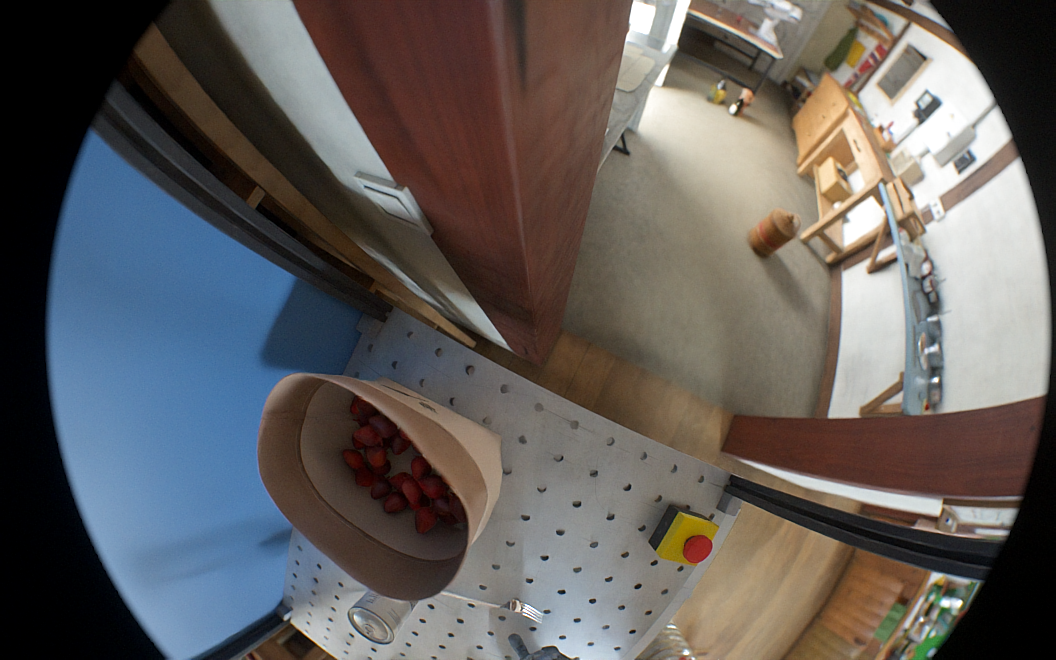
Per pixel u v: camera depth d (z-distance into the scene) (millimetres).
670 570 321
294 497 200
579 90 156
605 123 266
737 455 1043
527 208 194
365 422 336
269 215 410
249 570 181
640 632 290
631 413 1231
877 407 733
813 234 1352
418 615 291
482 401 378
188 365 118
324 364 330
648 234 1429
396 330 398
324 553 165
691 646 888
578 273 1371
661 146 1595
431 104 113
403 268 642
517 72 90
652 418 1226
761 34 1217
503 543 333
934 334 437
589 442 368
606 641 287
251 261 168
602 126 261
